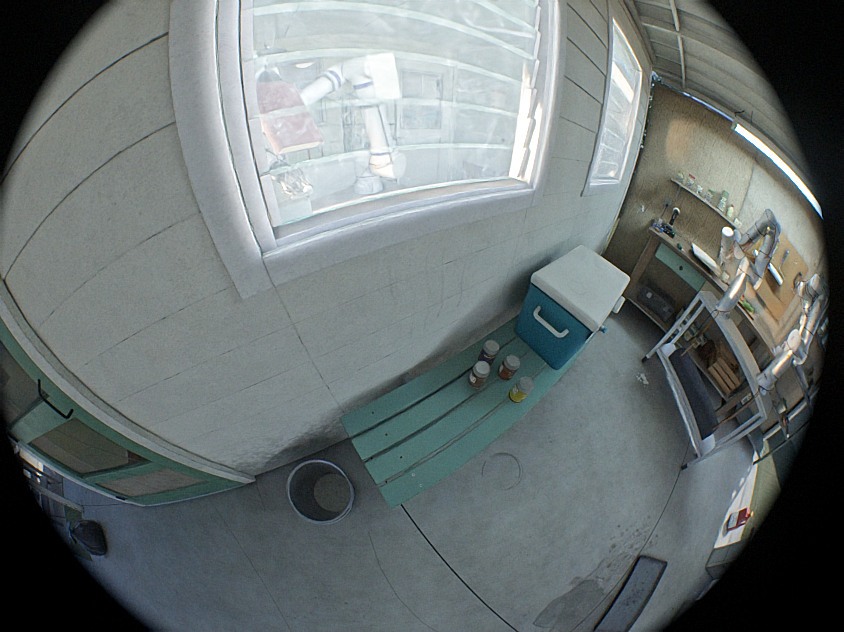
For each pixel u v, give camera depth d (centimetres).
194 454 54.7
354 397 87.6
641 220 158.4
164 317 30.6
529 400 82.6
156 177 19.3
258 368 52.2
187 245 28.4
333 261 46.6
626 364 133.8
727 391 65.4
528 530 69.5
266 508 76.0
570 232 111.1
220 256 32.5
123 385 27.9
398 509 84.1
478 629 28.7
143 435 34.0
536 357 97.3
